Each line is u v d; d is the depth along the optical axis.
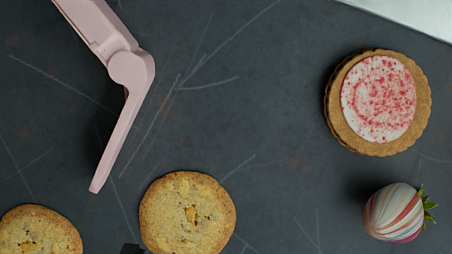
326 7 0.382
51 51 0.392
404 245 0.411
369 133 0.383
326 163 0.402
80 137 0.403
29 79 0.396
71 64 0.394
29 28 0.390
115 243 0.416
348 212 0.408
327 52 0.388
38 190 0.411
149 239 0.409
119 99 0.397
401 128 0.382
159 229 0.406
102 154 0.405
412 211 0.367
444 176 0.401
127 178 0.407
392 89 0.377
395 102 0.378
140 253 0.177
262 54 0.389
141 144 0.403
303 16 0.384
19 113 0.401
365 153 0.388
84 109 0.399
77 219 0.414
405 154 0.399
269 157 0.402
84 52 0.392
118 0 0.385
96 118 0.400
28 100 0.399
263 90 0.394
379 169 0.401
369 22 0.383
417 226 0.370
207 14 0.385
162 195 0.402
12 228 0.409
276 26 0.385
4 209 0.414
